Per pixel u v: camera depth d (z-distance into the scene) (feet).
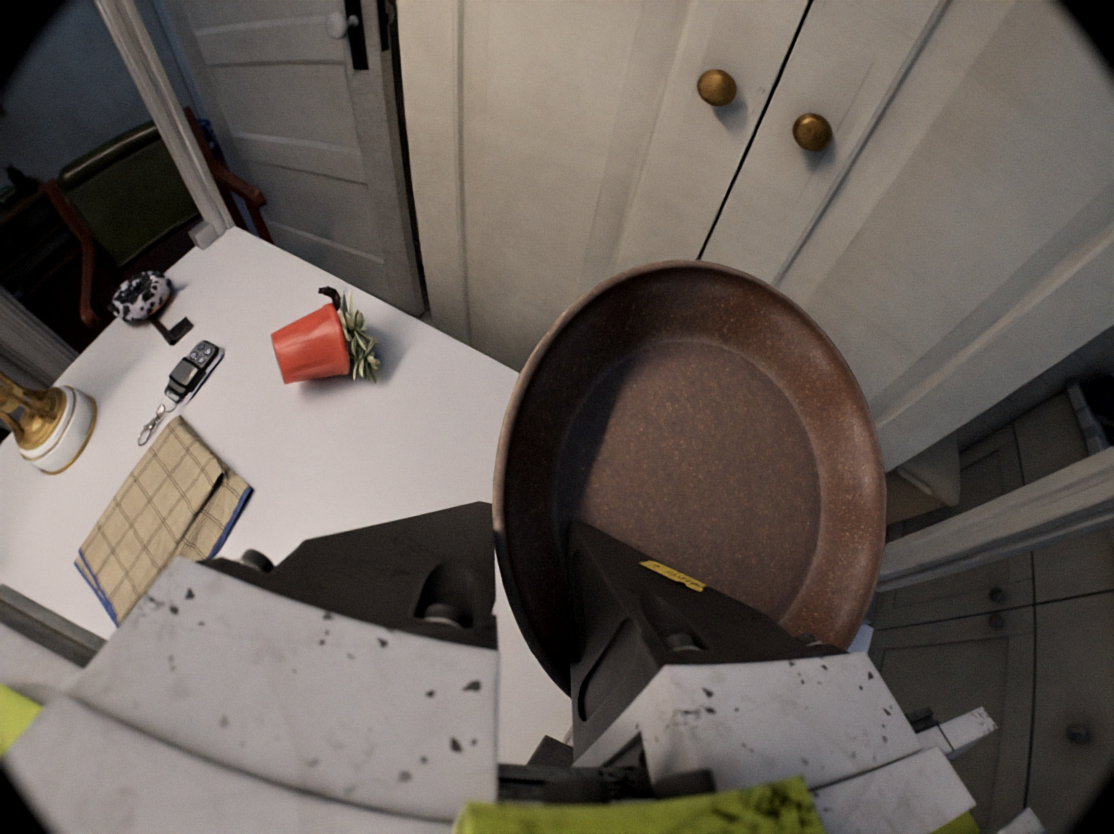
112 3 0.493
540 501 0.357
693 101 0.969
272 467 0.963
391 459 1.026
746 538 0.426
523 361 2.562
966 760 1.456
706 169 1.139
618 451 0.402
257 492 0.924
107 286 4.205
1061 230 0.597
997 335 0.928
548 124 1.248
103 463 0.851
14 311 1.842
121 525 0.764
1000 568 2.000
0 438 1.182
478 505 0.335
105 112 3.921
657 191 1.294
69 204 1.608
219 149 6.186
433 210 1.842
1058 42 0.347
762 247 1.263
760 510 0.438
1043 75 0.408
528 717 0.782
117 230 2.014
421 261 4.780
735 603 0.241
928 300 1.026
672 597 0.237
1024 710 1.288
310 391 1.083
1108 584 1.142
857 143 0.816
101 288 4.173
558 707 0.800
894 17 0.516
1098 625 1.107
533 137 1.317
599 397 0.408
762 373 0.479
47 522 0.718
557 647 0.304
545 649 0.282
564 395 0.379
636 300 0.397
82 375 0.969
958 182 0.714
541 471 0.361
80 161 1.546
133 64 0.650
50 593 0.634
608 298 0.370
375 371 1.125
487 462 1.058
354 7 1.623
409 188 3.902
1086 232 0.557
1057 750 0.991
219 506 0.871
